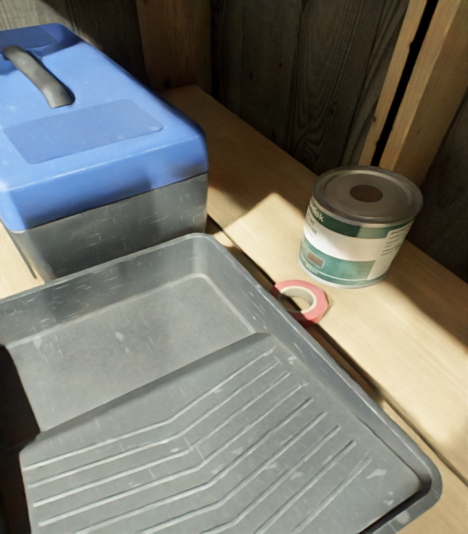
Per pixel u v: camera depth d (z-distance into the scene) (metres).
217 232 0.580
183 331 0.465
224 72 1.009
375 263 0.478
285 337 0.416
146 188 0.441
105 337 0.459
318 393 0.380
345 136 0.764
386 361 0.447
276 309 0.412
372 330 0.473
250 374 0.398
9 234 0.448
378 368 0.441
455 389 0.426
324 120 0.792
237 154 0.713
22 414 0.400
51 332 0.463
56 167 0.383
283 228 0.587
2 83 0.493
